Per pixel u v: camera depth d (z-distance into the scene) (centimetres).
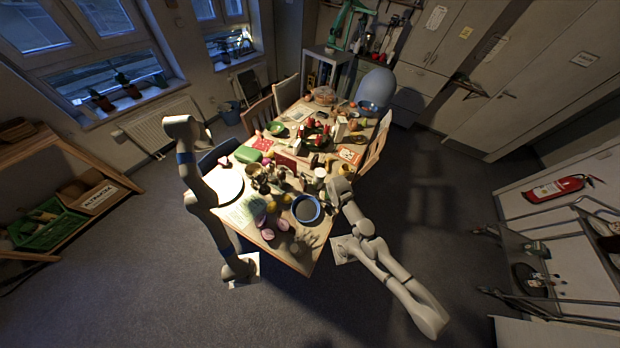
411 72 211.6
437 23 165.9
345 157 115.8
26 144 78.8
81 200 109.8
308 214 85.9
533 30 155.9
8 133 78.5
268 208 79.7
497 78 199.3
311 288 124.7
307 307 116.9
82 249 113.8
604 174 119.0
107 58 120.3
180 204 149.4
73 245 114.0
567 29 129.8
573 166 142.7
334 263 138.1
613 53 125.9
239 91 232.0
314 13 235.1
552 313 105.9
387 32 210.8
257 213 82.6
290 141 118.7
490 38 177.2
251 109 108.6
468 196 207.9
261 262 130.8
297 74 152.1
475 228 168.2
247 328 104.7
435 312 35.2
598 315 91.4
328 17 240.7
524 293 113.8
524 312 128.1
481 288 133.0
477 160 260.9
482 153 253.9
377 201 183.4
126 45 126.8
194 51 163.0
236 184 90.2
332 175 105.0
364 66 231.9
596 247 84.0
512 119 202.1
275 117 139.1
